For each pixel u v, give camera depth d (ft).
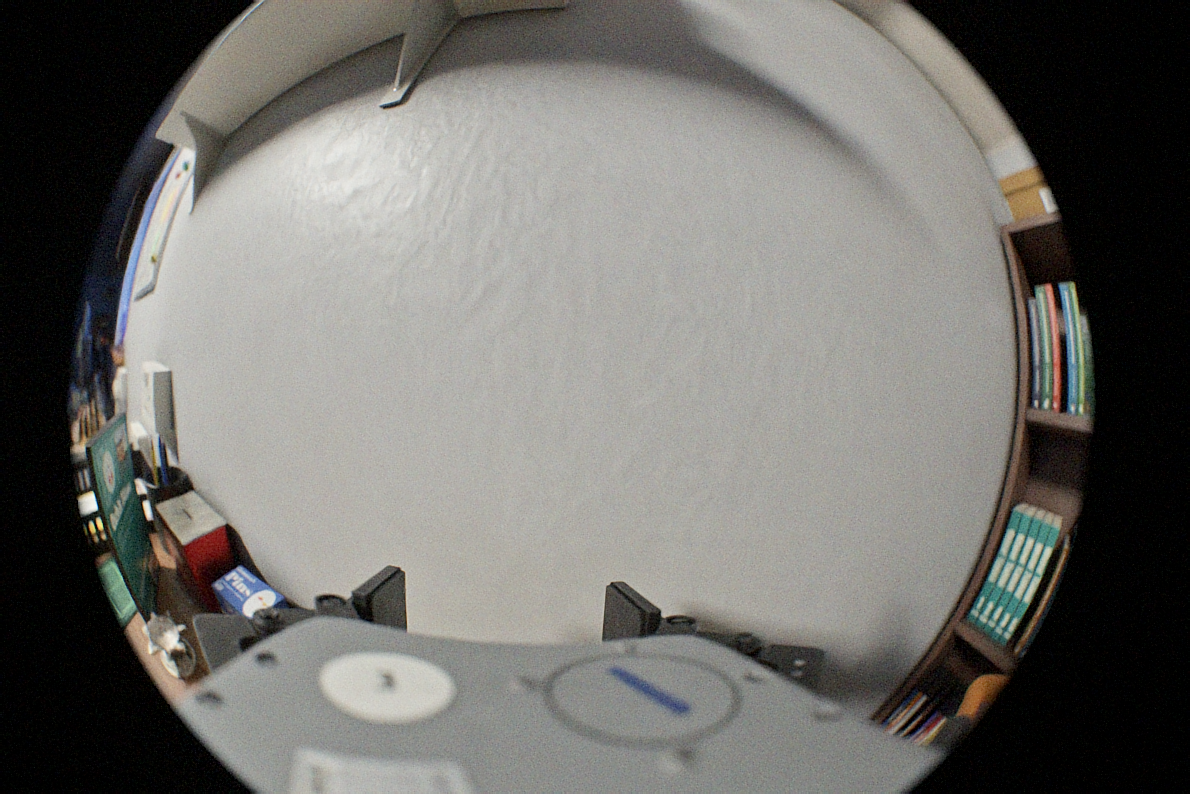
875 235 0.464
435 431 0.519
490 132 0.476
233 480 0.553
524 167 0.481
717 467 0.511
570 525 0.524
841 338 0.487
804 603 0.530
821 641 0.540
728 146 0.466
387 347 0.511
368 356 0.513
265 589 0.493
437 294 0.502
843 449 0.503
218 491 0.563
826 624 0.535
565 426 0.512
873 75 0.380
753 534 0.519
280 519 0.551
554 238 0.491
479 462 0.520
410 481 0.527
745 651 0.211
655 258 0.489
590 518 0.522
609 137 0.473
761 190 0.471
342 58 0.432
